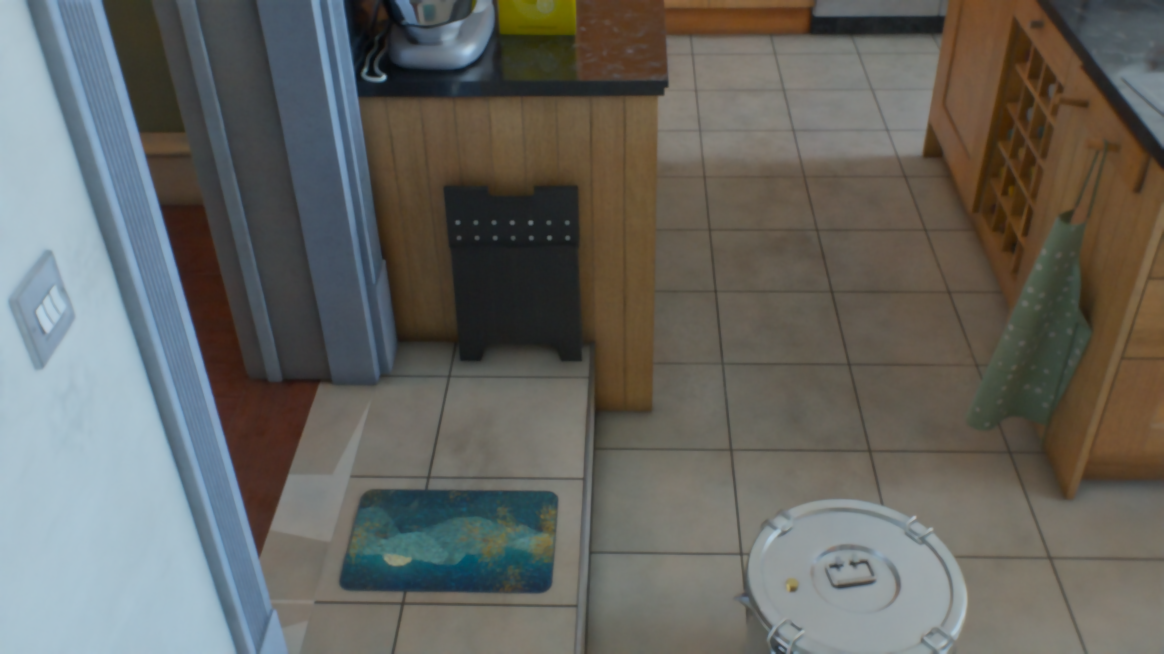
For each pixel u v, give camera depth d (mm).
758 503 2630
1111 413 2457
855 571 2004
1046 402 2678
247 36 2168
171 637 1478
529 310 2617
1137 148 2206
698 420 2864
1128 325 2317
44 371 1155
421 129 2442
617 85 2346
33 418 1134
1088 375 2485
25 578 1121
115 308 1313
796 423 2847
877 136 4046
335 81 2244
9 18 1088
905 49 4637
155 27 3025
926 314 3198
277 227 2423
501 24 2530
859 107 4230
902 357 3047
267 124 2278
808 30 4776
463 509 2324
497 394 2614
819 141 4025
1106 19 2537
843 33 4761
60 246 1187
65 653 1200
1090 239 2478
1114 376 2403
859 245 3487
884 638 1878
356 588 2165
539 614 2109
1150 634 2314
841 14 4646
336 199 2353
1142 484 2652
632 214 2549
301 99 2221
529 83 2351
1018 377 2622
